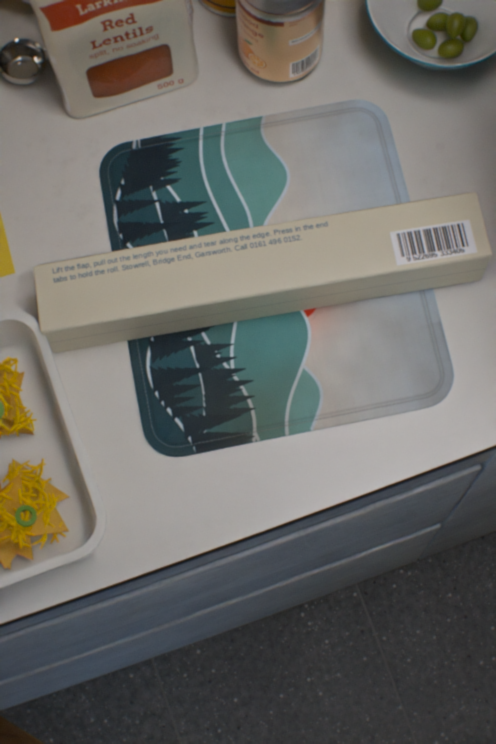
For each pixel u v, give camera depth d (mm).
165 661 1711
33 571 807
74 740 1681
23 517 833
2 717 1690
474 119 947
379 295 896
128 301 853
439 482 1073
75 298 854
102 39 867
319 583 1434
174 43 898
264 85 959
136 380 888
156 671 1708
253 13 869
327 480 867
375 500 1027
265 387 884
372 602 1730
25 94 962
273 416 878
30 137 950
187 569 1016
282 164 936
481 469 1095
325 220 868
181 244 865
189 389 885
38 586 848
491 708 1682
